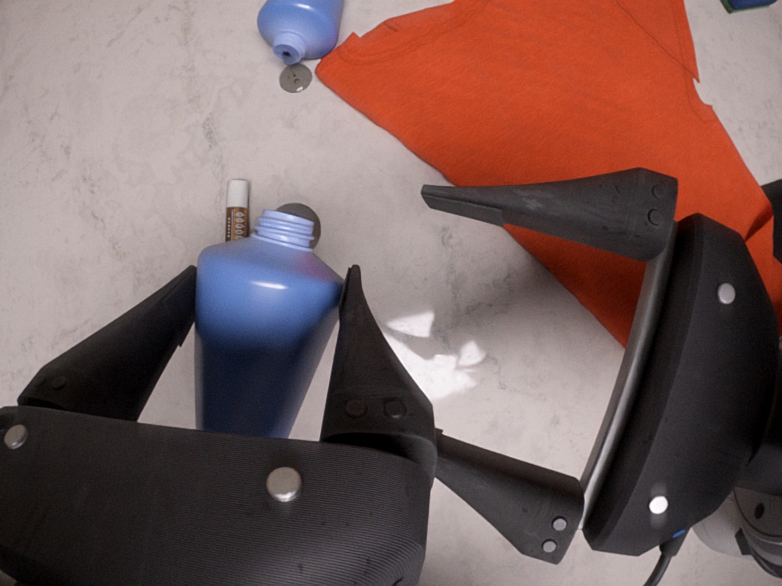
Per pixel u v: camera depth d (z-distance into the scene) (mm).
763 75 273
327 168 272
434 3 265
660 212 97
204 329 130
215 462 59
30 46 254
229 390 131
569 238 124
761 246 263
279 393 137
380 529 54
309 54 250
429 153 259
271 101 267
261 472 59
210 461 59
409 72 264
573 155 271
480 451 128
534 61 265
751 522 93
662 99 271
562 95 268
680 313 91
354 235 275
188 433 64
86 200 267
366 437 76
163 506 52
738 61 272
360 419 78
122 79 262
